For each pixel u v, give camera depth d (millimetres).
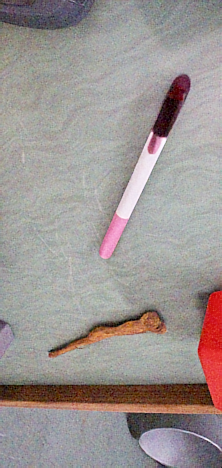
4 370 396
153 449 1148
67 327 312
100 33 167
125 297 268
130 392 328
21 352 361
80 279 270
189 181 198
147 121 186
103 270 258
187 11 152
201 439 1176
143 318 262
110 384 347
